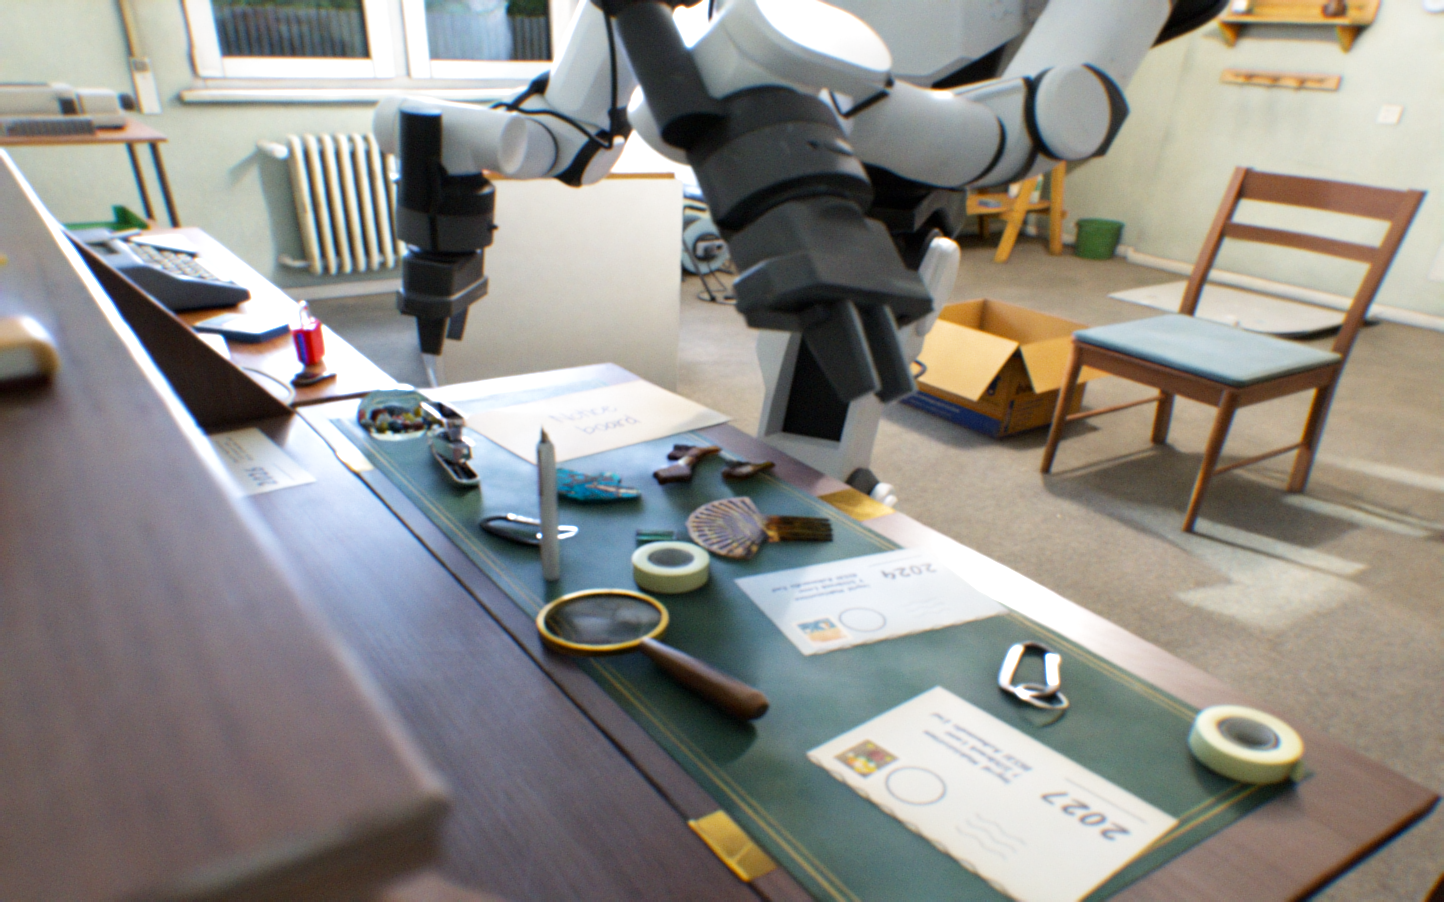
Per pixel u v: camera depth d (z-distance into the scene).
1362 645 1.920
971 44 0.886
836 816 0.556
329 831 0.145
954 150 0.707
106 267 0.919
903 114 0.669
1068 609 0.768
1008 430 2.817
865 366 0.529
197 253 1.678
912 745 0.611
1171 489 2.554
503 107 1.154
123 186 3.418
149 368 0.323
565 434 1.048
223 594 0.201
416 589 0.758
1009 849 0.536
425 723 0.616
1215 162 4.628
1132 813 0.565
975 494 2.485
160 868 0.137
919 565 0.818
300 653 0.184
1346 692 1.779
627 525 0.867
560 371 1.238
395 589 0.757
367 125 3.731
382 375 1.235
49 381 0.306
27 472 0.249
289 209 3.726
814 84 0.598
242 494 0.892
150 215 3.146
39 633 0.186
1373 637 1.948
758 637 0.716
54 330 0.355
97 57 3.216
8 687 0.172
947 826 0.550
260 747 0.160
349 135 3.639
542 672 0.668
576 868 0.516
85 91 2.763
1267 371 2.183
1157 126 4.910
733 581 0.786
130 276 1.382
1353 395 3.290
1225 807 0.574
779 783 0.579
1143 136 4.981
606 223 2.659
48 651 0.181
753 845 0.535
